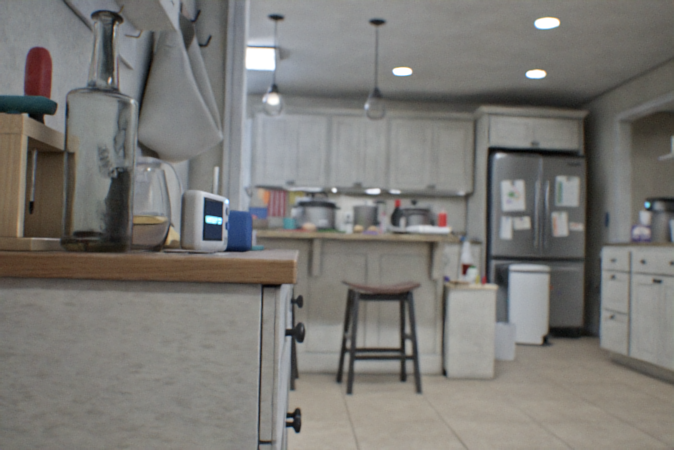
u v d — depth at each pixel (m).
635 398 3.669
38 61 0.757
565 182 6.202
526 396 3.682
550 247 6.175
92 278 0.629
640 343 4.363
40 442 0.632
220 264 0.635
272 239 4.226
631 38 4.752
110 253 0.672
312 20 4.608
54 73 1.012
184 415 0.640
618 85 6.114
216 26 2.286
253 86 6.607
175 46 1.613
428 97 6.885
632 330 4.475
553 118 6.426
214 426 0.642
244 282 0.637
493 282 6.136
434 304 4.283
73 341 0.637
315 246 4.091
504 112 6.367
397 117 6.674
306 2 4.264
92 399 0.636
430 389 3.820
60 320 0.637
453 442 2.773
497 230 6.152
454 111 7.024
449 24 4.607
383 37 4.944
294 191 6.621
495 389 3.855
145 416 0.638
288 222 4.176
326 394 3.626
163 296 0.643
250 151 6.875
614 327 4.741
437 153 6.666
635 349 4.425
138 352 0.640
